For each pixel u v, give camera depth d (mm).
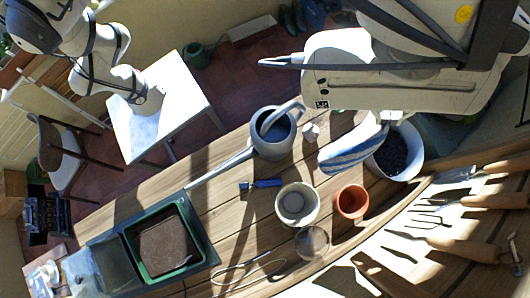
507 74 619
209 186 619
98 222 588
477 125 586
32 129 1118
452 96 136
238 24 1673
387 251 368
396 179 535
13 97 794
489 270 126
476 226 203
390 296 193
